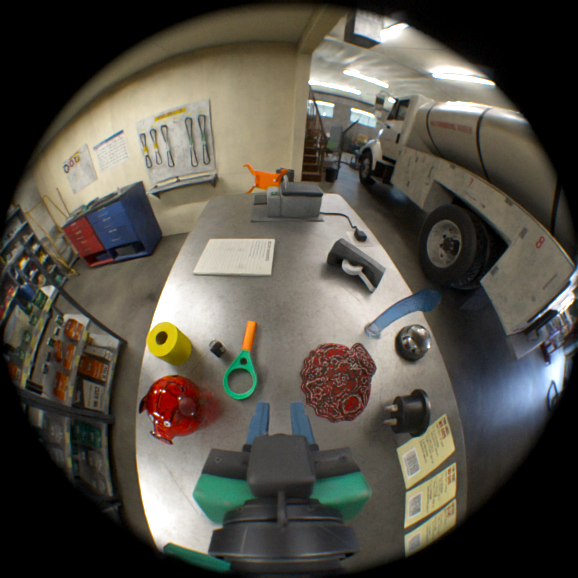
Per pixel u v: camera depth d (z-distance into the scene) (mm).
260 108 1102
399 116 7446
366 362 265
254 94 960
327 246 518
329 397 243
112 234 1382
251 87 887
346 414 233
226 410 237
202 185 1707
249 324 327
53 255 1153
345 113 7997
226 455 59
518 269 560
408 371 285
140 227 1557
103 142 749
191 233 543
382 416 233
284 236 538
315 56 2428
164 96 698
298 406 123
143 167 1275
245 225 574
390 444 197
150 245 1811
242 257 455
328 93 6703
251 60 616
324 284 420
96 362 723
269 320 352
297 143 1385
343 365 263
